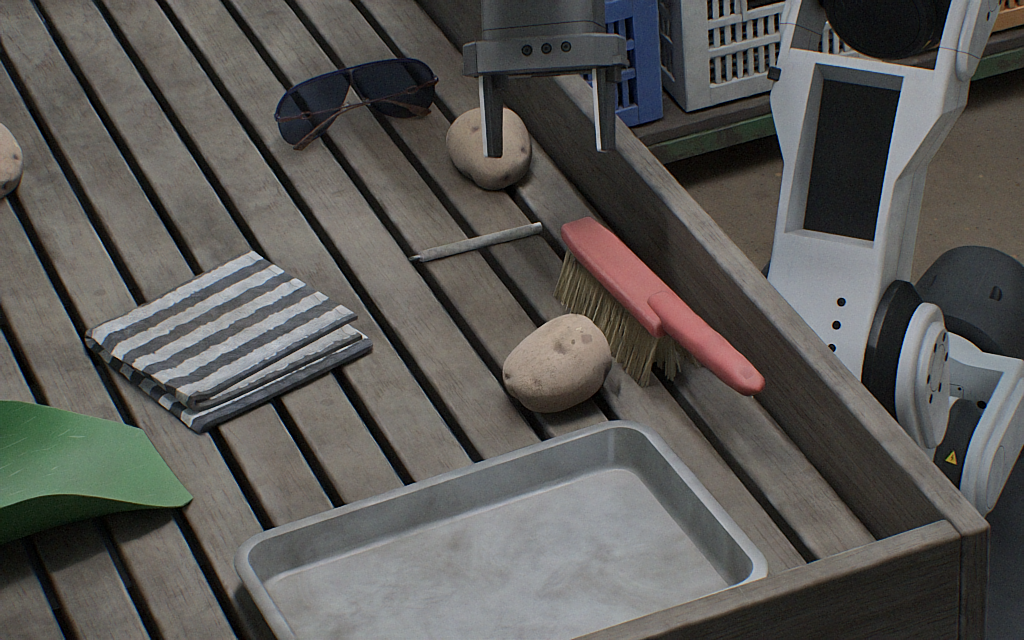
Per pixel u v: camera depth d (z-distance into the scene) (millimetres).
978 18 2610
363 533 2062
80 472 2148
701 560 2027
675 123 3906
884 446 1993
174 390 2208
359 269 2364
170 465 2163
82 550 2086
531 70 2174
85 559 2077
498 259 2364
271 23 2720
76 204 2478
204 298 2315
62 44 2739
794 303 2624
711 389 2195
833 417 2064
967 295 3095
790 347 2105
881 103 2639
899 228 2631
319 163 2505
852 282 2607
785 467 2111
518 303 2344
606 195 2395
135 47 2702
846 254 2608
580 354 2158
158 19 2743
